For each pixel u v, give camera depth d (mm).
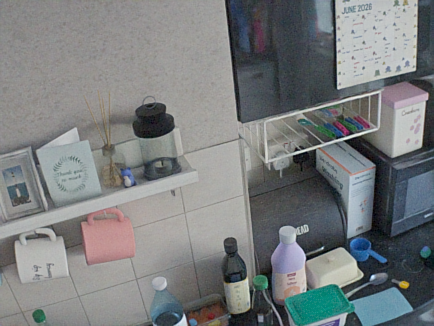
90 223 1050
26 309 1167
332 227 1474
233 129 1153
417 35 1257
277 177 1693
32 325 1195
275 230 1432
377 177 1474
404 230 1498
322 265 1356
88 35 940
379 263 1417
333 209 1481
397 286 1326
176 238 1227
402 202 1433
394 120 1352
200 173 1167
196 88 1074
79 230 1121
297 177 1557
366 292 1326
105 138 1051
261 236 1421
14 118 959
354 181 1429
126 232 1061
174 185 1028
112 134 1053
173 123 1003
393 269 1386
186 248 1253
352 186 1435
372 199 1494
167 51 1013
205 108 1104
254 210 1456
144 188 1006
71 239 1124
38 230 1013
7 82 921
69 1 896
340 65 1203
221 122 1134
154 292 1283
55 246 1029
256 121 1219
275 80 1168
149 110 983
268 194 1503
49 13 892
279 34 1117
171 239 1224
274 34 1113
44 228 1020
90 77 980
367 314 1249
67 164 954
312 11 1119
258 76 1148
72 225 1108
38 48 915
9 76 918
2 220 951
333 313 1166
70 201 994
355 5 1141
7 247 1072
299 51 1155
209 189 1196
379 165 1446
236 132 1160
